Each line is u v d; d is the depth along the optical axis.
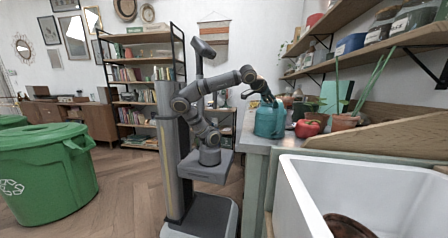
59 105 2.303
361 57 0.552
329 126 0.691
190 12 1.931
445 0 0.351
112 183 1.535
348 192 0.377
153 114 2.380
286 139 0.503
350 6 0.673
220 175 0.691
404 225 0.368
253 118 0.854
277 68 1.900
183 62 2.036
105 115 2.153
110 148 2.407
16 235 0.988
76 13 2.280
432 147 0.357
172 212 0.831
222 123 2.282
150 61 1.996
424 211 0.333
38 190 0.988
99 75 2.515
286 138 0.514
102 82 2.542
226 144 2.085
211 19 1.902
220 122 2.284
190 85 0.541
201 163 0.757
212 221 0.859
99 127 2.219
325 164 0.371
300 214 0.224
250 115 0.949
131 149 2.380
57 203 1.072
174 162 0.740
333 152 0.395
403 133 0.361
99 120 2.179
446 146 0.350
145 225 1.073
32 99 2.530
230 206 0.970
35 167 0.950
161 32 1.723
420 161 0.352
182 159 0.806
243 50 1.925
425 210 0.332
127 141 2.364
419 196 0.343
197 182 1.570
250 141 0.479
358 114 0.577
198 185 1.522
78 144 1.140
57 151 1.010
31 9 2.432
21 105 2.454
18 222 1.082
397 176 0.343
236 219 0.931
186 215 0.897
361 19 0.750
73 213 1.165
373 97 0.646
